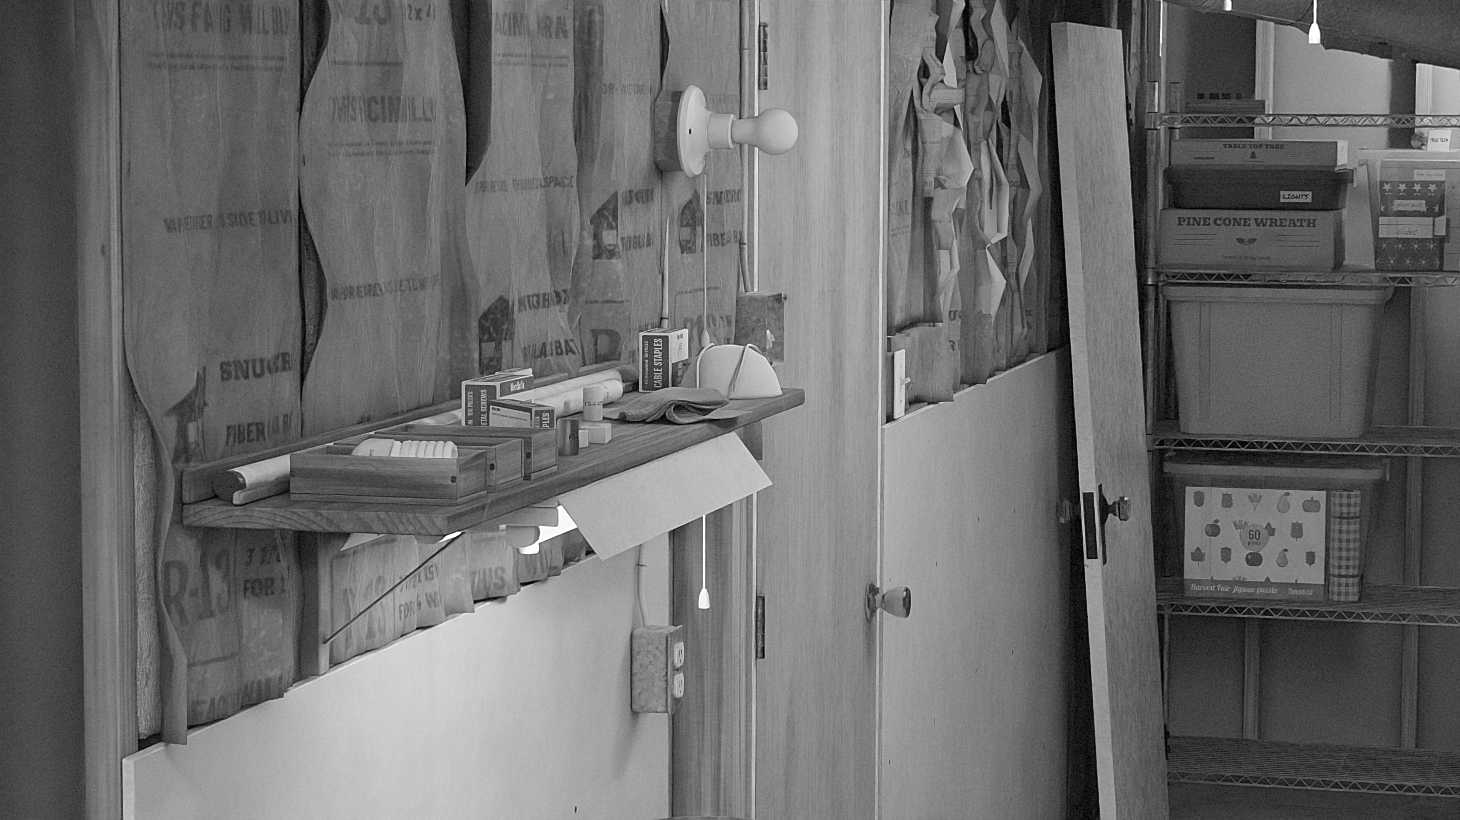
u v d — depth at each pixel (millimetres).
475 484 2852
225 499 2840
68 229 2662
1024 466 6959
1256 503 8275
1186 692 8896
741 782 4787
